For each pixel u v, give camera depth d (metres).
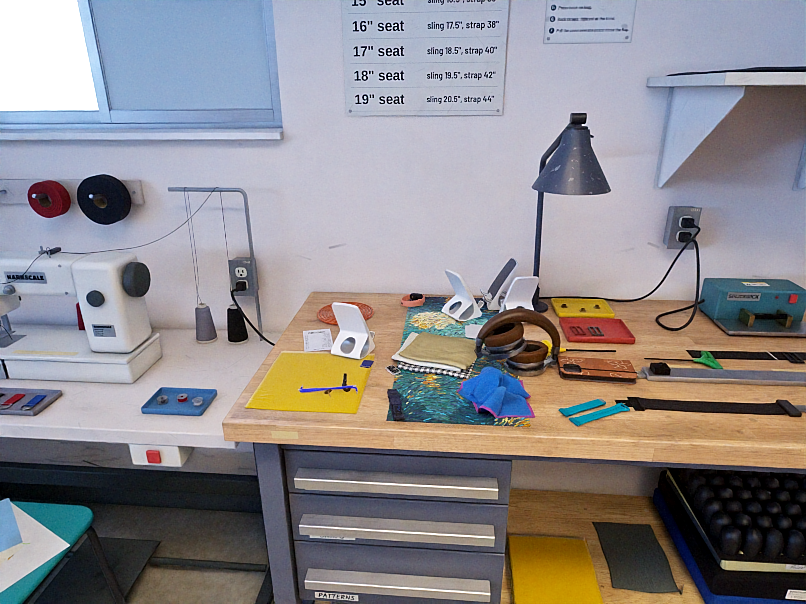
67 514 1.391
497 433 0.958
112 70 1.608
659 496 1.674
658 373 1.124
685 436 0.945
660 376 1.119
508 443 0.959
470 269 1.586
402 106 1.432
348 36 1.381
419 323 1.409
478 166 1.476
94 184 1.513
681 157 1.305
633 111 1.391
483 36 1.354
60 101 1.687
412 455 1.059
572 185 1.021
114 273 1.319
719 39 1.315
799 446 0.915
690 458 0.938
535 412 1.019
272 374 1.158
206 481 1.656
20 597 1.162
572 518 1.665
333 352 1.225
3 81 1.680
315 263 1.622
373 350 1.267
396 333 1.355
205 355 1.555
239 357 1.542
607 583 1.445
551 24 1.333
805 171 1.389
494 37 1.353
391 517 1.116
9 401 1.317
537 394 1.079
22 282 1.358
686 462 0.942
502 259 1.567
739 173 1.424
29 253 1.394
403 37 1.371
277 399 1.066
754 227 1.471
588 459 1.018
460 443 0.968
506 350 1.121
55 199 1.540
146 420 1.249
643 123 1.399
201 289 1.688
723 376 1.116
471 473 1.057
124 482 1.687
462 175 1.489
